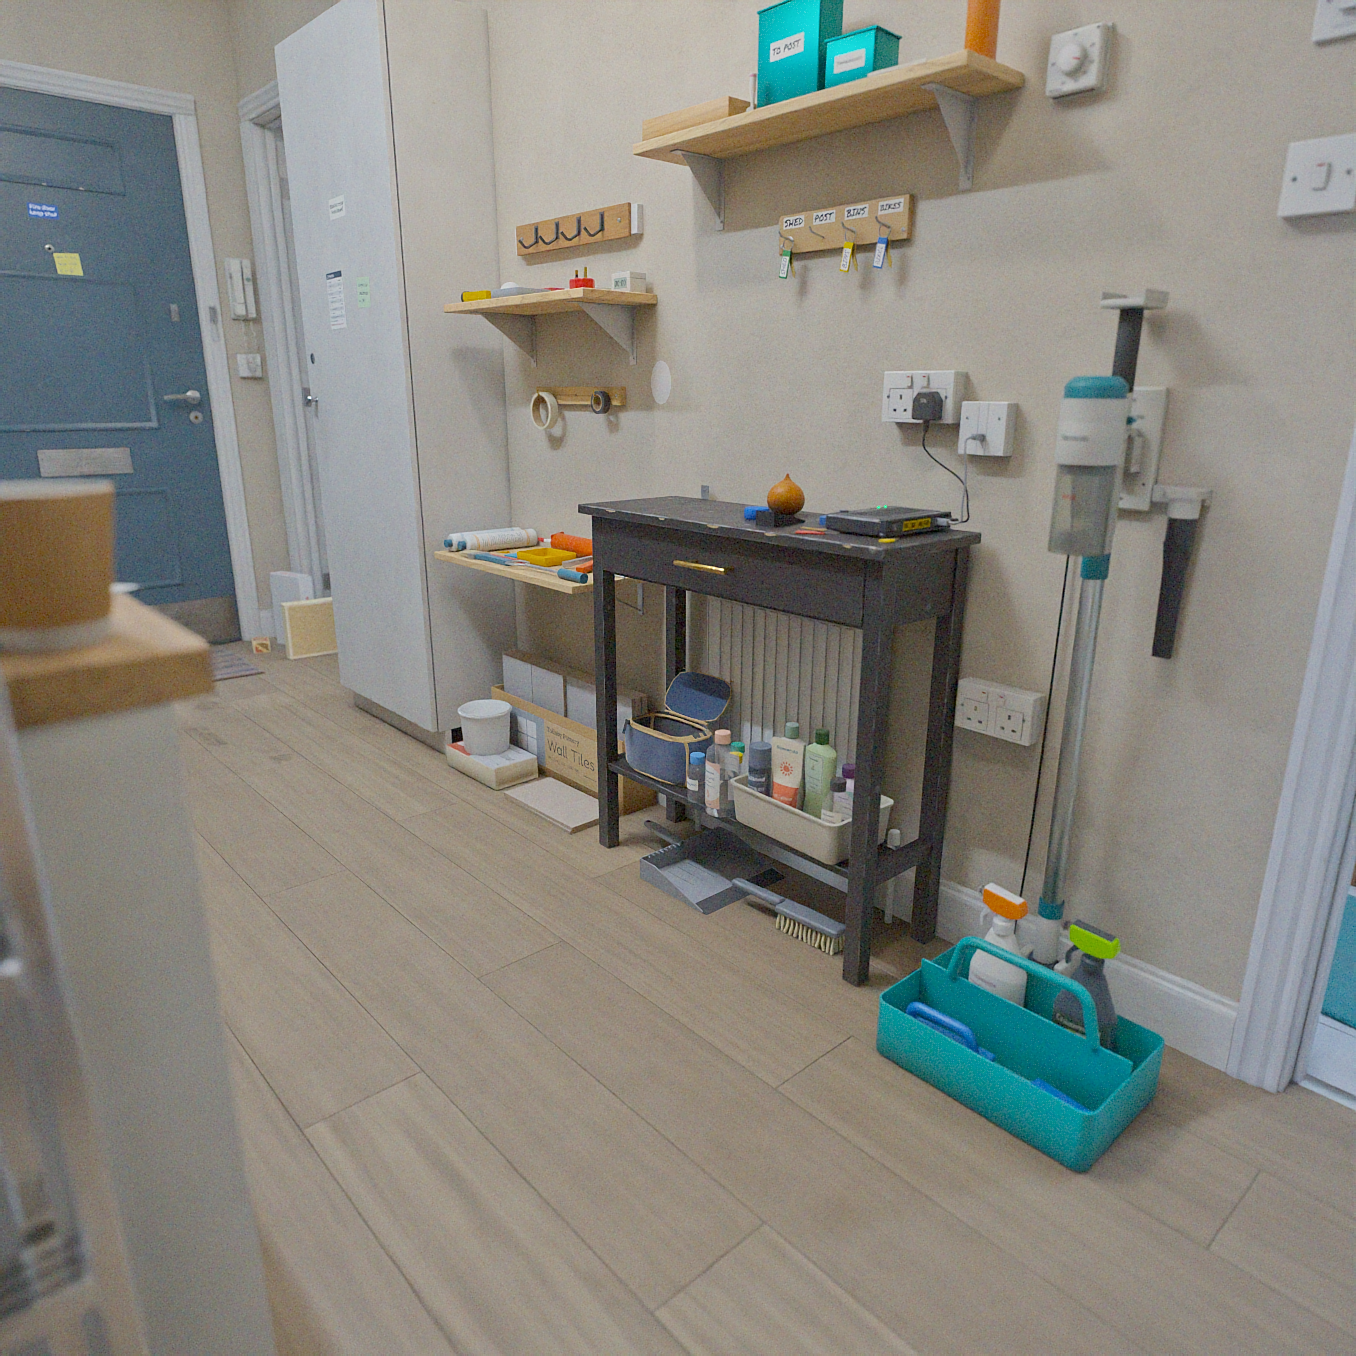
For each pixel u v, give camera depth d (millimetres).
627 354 2275
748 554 1724
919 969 1614
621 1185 1297
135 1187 752
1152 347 1409
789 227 1834
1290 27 1215
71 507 660
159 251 3588
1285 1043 1450
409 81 2330
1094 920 1655
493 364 2644
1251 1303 1134
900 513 1640
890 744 1913
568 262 2372
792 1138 1381
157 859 709
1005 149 1513
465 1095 1461
